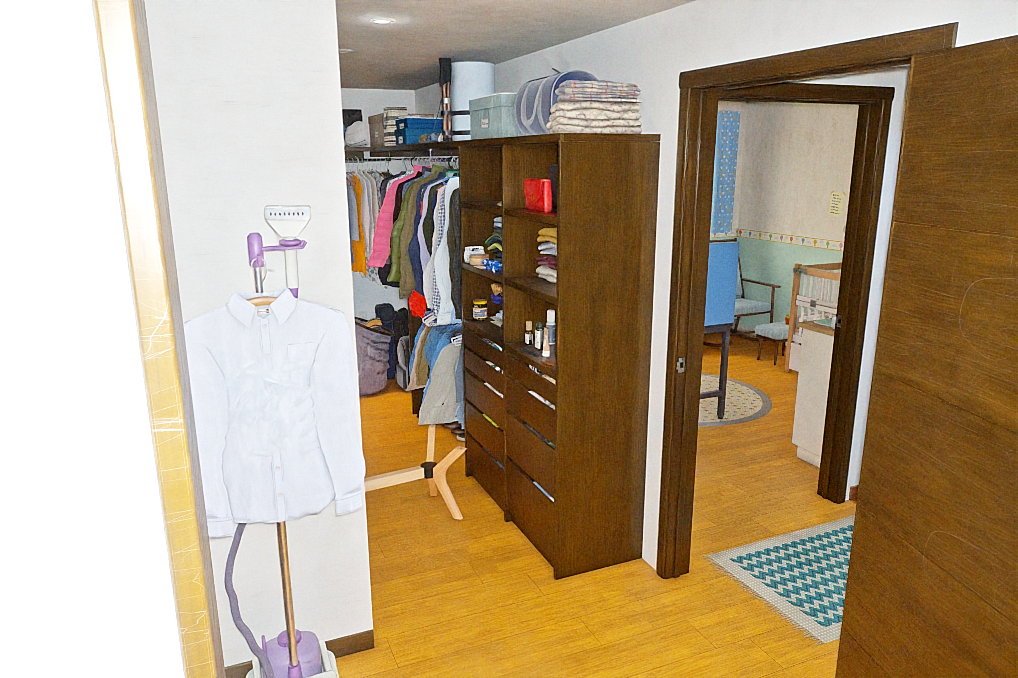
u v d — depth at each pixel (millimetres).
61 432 387
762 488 4094
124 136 357
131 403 397
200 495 490
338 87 2284
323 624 2683
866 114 3472
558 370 2978
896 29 1913
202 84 2133
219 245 2250
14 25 340
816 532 3606
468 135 3931
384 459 4525
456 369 4152
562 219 2831
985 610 1658
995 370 1602
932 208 1773
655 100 2931
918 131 1811
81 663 418
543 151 3353
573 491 3146
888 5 1928
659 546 3216
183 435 401
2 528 386
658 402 3134
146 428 403
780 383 5985
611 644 2791
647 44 2943
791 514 3795
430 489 3982
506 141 3227
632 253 2993
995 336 1598
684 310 2928
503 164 3290
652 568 3305
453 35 3350
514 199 3349
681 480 3113
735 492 4048
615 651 2752
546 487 3212
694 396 3049
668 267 2965
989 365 1618
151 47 2062
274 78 2206
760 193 7305
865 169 3520
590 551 3259
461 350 4136
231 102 2174
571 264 2891
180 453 402
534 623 2920
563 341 2957
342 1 2612
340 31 3224
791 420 5145
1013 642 1583
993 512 1623
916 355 1851
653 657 2717
